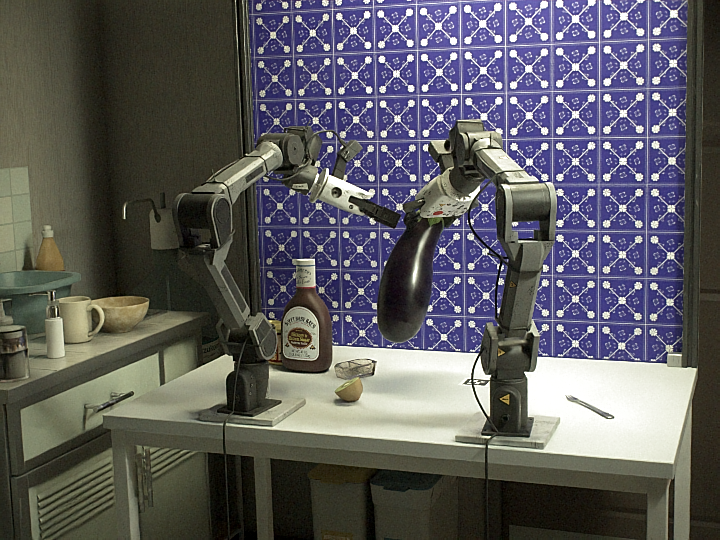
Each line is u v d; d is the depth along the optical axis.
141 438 2.031
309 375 2.290
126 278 3.272
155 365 2.552
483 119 2.359
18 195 2.863
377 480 2.704
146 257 3.234
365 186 2.476
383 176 2.458
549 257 2.354
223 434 1.913
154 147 3.168
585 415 1.945
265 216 2.575
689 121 2.183
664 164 2.241
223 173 1.926
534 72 2.305
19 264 2.874
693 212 2.213
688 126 2.185
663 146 2.236
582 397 2.062
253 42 2.519
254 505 3.225
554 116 2.304
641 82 2.232
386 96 2.427
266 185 2.562
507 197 1.666
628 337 2.320
